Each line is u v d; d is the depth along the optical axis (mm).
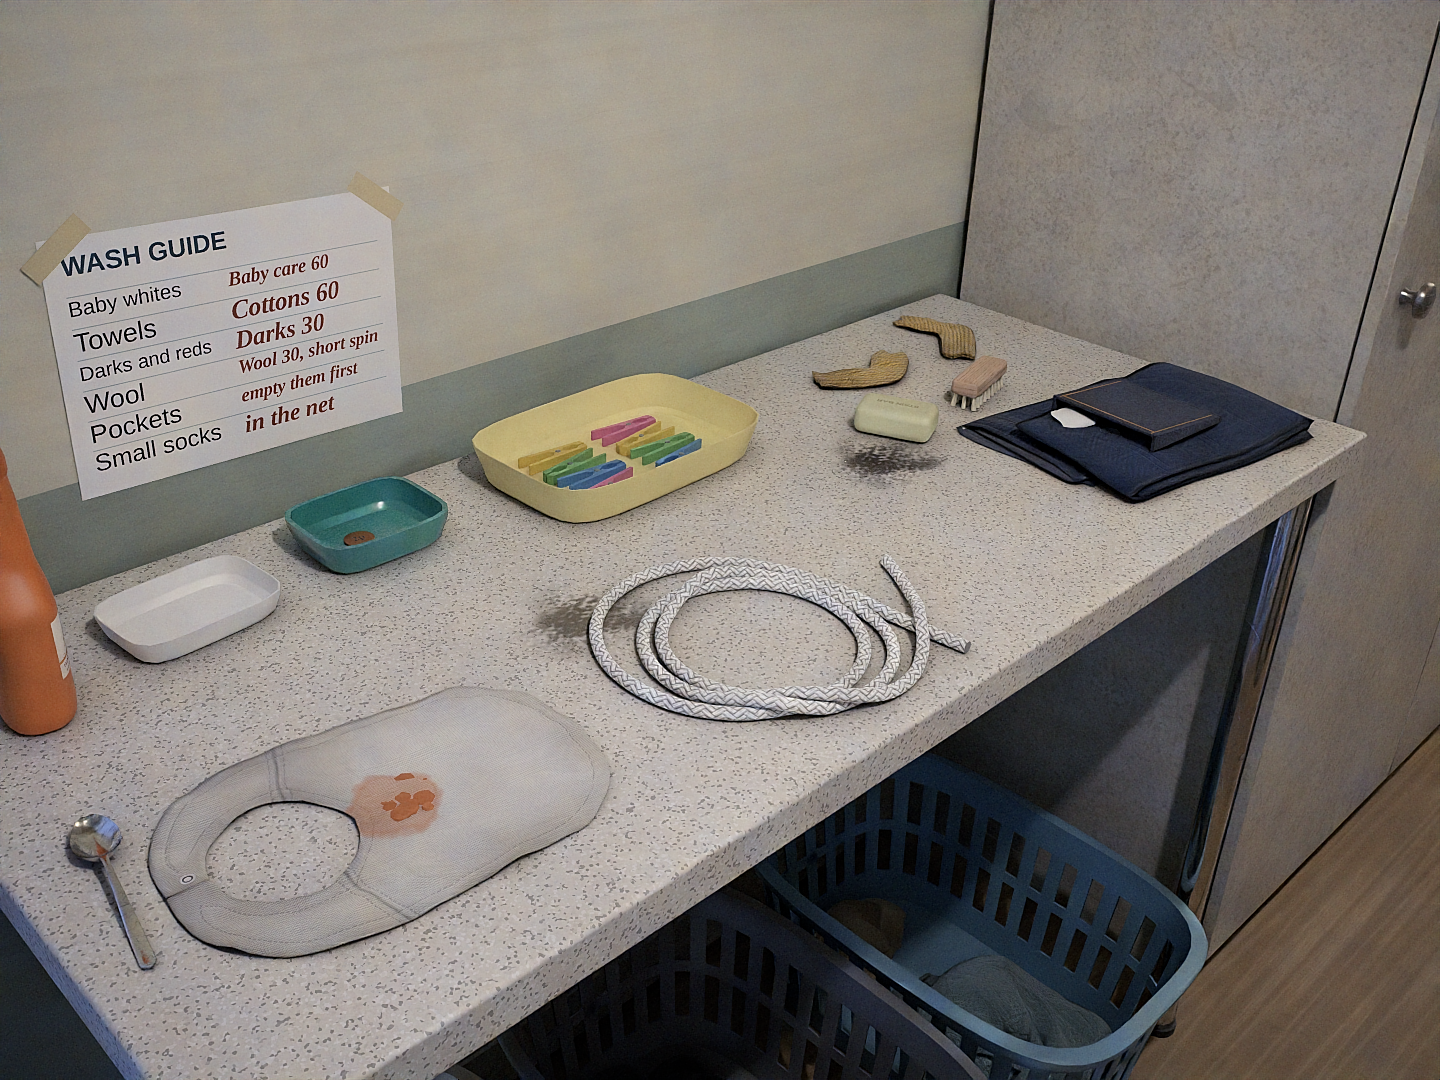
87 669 1031
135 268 1083
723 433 1416
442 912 828
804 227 1619
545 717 994
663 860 874
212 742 961
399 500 1252
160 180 1073
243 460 1213
